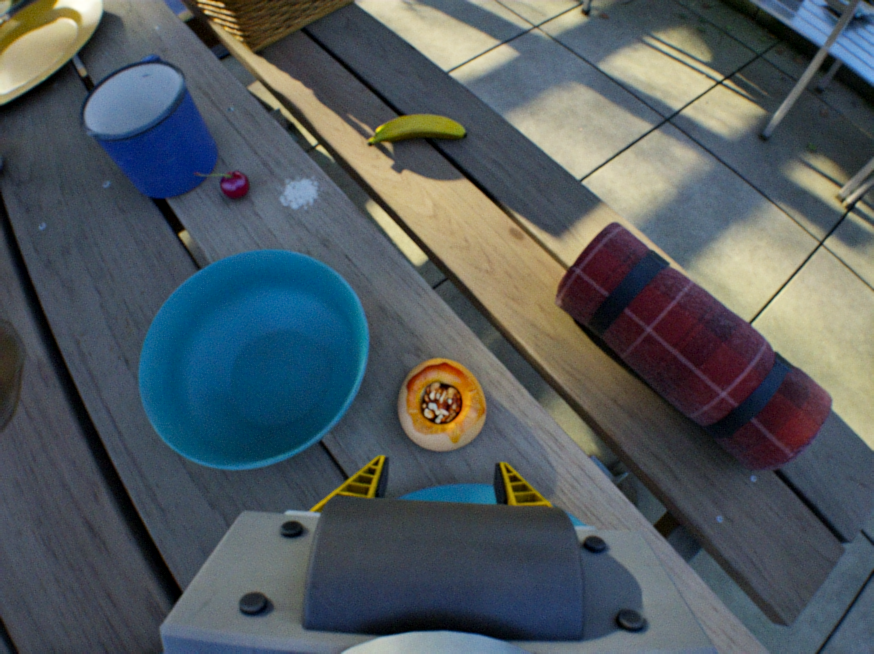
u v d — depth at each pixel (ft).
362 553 0.333
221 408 1.051
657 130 4.797
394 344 1.154
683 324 1.784
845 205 4.433
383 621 0.315
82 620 0.886
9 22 1.684
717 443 2.041
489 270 2.379
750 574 1.820
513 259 2.407
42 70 1.574
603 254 1.904
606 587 0.377
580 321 2.126
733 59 5.337
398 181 2.599
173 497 1.000
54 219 1.300
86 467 1.019
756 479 1.977
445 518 0.365
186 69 1.560
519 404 1.098
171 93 1.294
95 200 1.327
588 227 2.492
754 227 4.322
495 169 2.642
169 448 1.043
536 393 3.651
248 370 1.108
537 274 2.373
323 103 2.842
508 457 1.049
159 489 1.006
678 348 1.792
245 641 0.299
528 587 0.326
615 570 0.399
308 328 1.142
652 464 2.004
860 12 3.851
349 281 1.223
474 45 5.294
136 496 0.998
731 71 5.241
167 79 1.246
